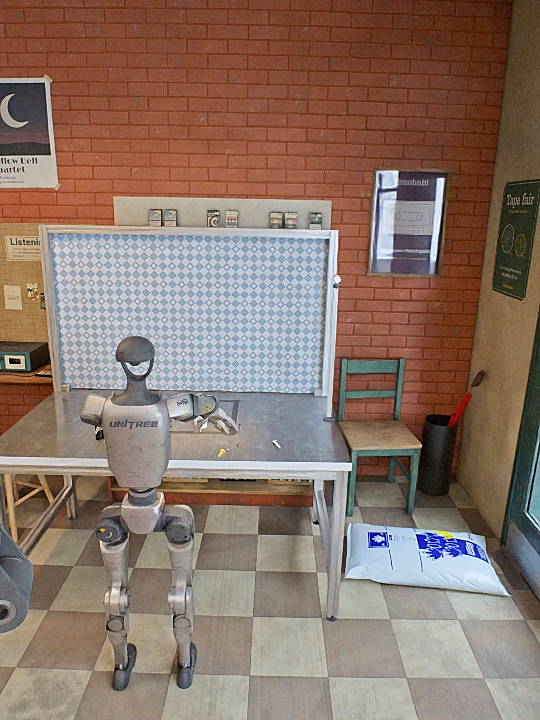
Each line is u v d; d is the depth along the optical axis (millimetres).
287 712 1770
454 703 1812
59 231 2449
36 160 2917
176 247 2529
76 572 2446
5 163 2922
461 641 2089
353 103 2834
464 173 2934
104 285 2572
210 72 2794
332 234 2469
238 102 2837
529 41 2508
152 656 1987
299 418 2393
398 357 3147
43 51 2769
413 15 2715
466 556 2473
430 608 2270
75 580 2392
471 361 3217
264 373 2710
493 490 2845
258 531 2811
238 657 1994
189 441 2124
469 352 3219
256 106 2842
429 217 2992
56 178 2945
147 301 2604
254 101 2835
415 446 2863
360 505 3088
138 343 1519
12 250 3039
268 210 2978
